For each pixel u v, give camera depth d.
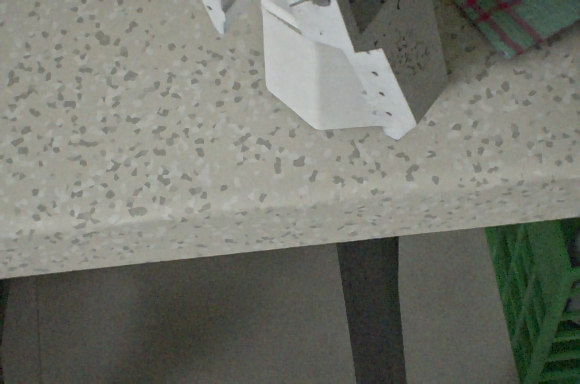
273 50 0.499
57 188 0.510
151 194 0.509
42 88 0.527
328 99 0.500
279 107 0.522
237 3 0.486
